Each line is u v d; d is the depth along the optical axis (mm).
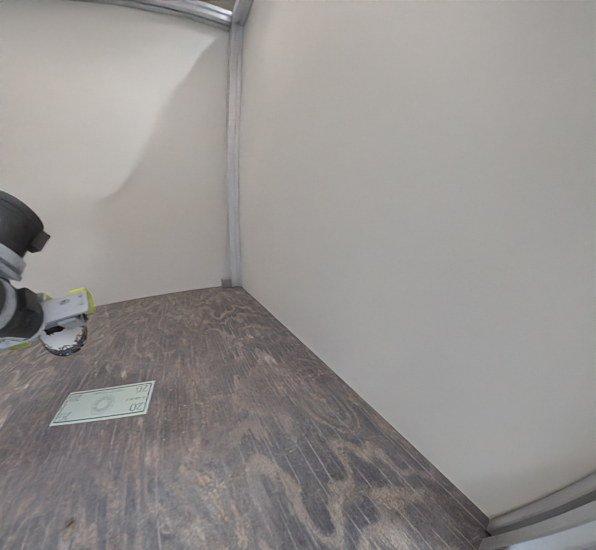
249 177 450
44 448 125
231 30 253
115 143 332
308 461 171
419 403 168
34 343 294
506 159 64
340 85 141
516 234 75
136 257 526
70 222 368
